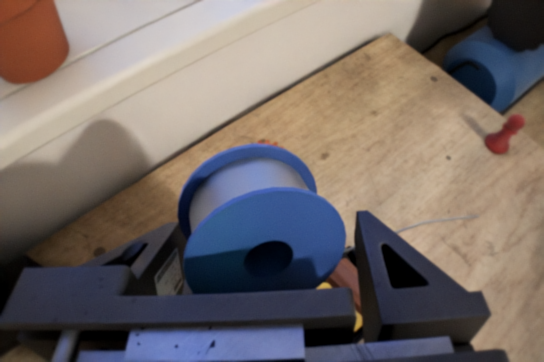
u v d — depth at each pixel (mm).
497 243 339
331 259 122
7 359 285
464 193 365
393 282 129
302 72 456
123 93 252
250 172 115
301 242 114
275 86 440
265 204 102
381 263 116
